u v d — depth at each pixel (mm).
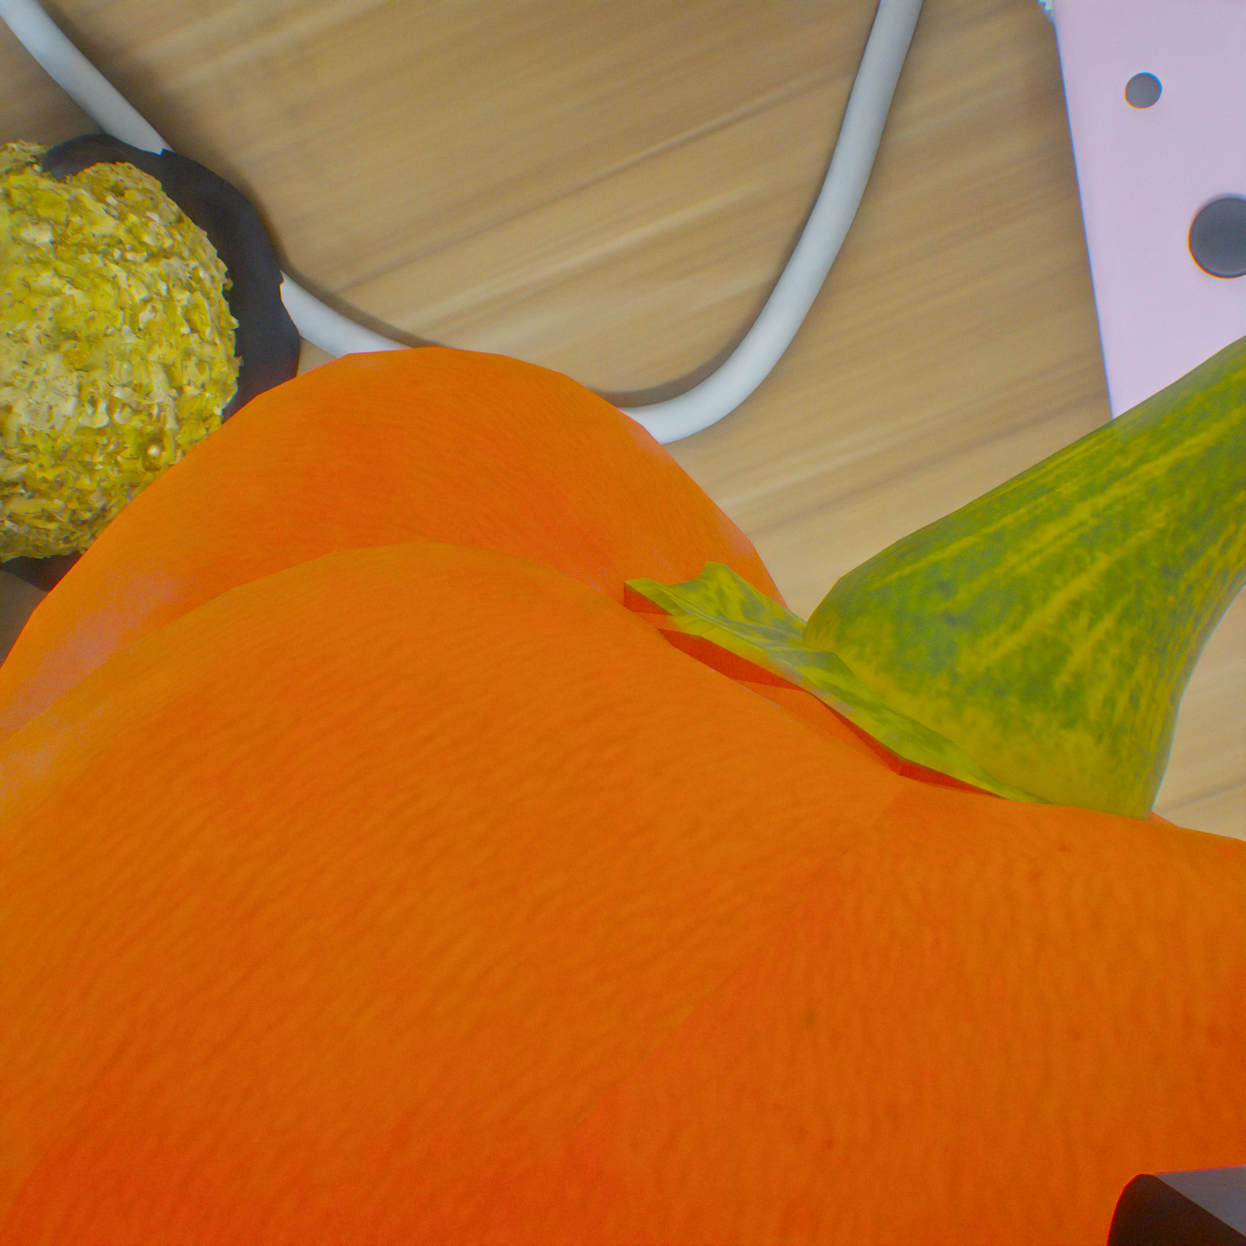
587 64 336
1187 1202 60
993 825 87
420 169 341
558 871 86
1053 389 320
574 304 335
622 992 84
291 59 346
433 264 340
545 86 337
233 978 84
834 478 326
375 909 85
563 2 337
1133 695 106
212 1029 84
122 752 91
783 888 86
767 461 328
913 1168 79
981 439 322
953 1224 78
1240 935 83
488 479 114
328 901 85
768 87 330
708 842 87
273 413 121
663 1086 83
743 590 120
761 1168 81
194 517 115
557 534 114
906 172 326
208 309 321
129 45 351
